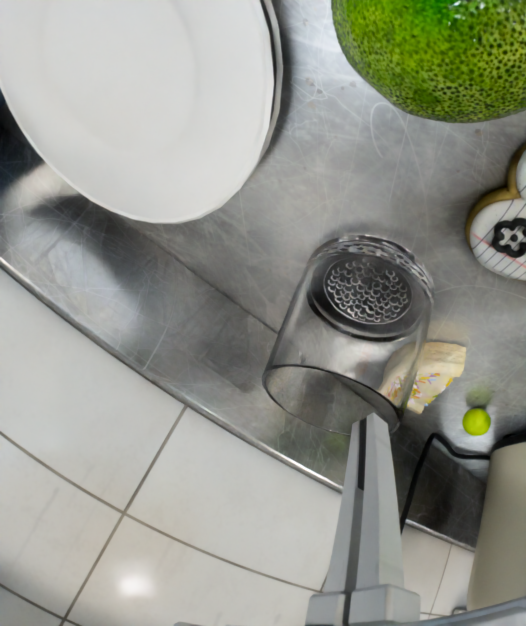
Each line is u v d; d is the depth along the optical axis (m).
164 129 0.182
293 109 0.159
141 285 0.277
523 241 0.143
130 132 0.192
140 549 0.212
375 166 0.165
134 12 0.129
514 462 0.258
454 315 0.215
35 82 0.175
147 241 0.294
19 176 0.252
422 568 0.319
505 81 0.058
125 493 0.224
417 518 0.327
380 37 0.065
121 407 0.247
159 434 0.253
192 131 0.170
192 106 0.162
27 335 0.229
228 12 0.108
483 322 0.208
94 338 0.250
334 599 0.075
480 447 0.335
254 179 0.204
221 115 0.149
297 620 0.238
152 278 0.284
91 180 0.223
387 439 0.125
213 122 0.154
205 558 0.230
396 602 0.064
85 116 0.195
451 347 0.232
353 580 0.082
